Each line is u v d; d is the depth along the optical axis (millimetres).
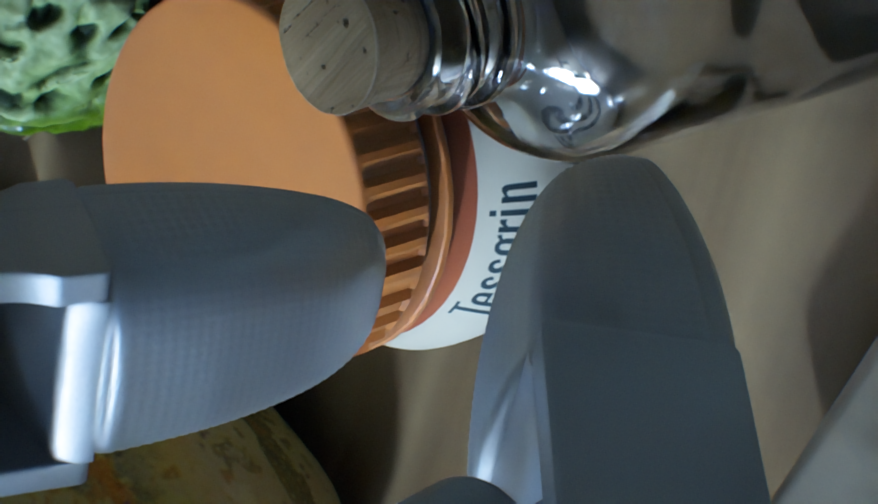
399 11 212
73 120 350
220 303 185
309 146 292
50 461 190
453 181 304
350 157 287
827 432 269
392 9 211
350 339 200
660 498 125
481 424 145
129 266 182
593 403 131
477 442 146
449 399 363
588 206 154
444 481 129
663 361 136
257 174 301
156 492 337
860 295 296
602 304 142
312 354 196
